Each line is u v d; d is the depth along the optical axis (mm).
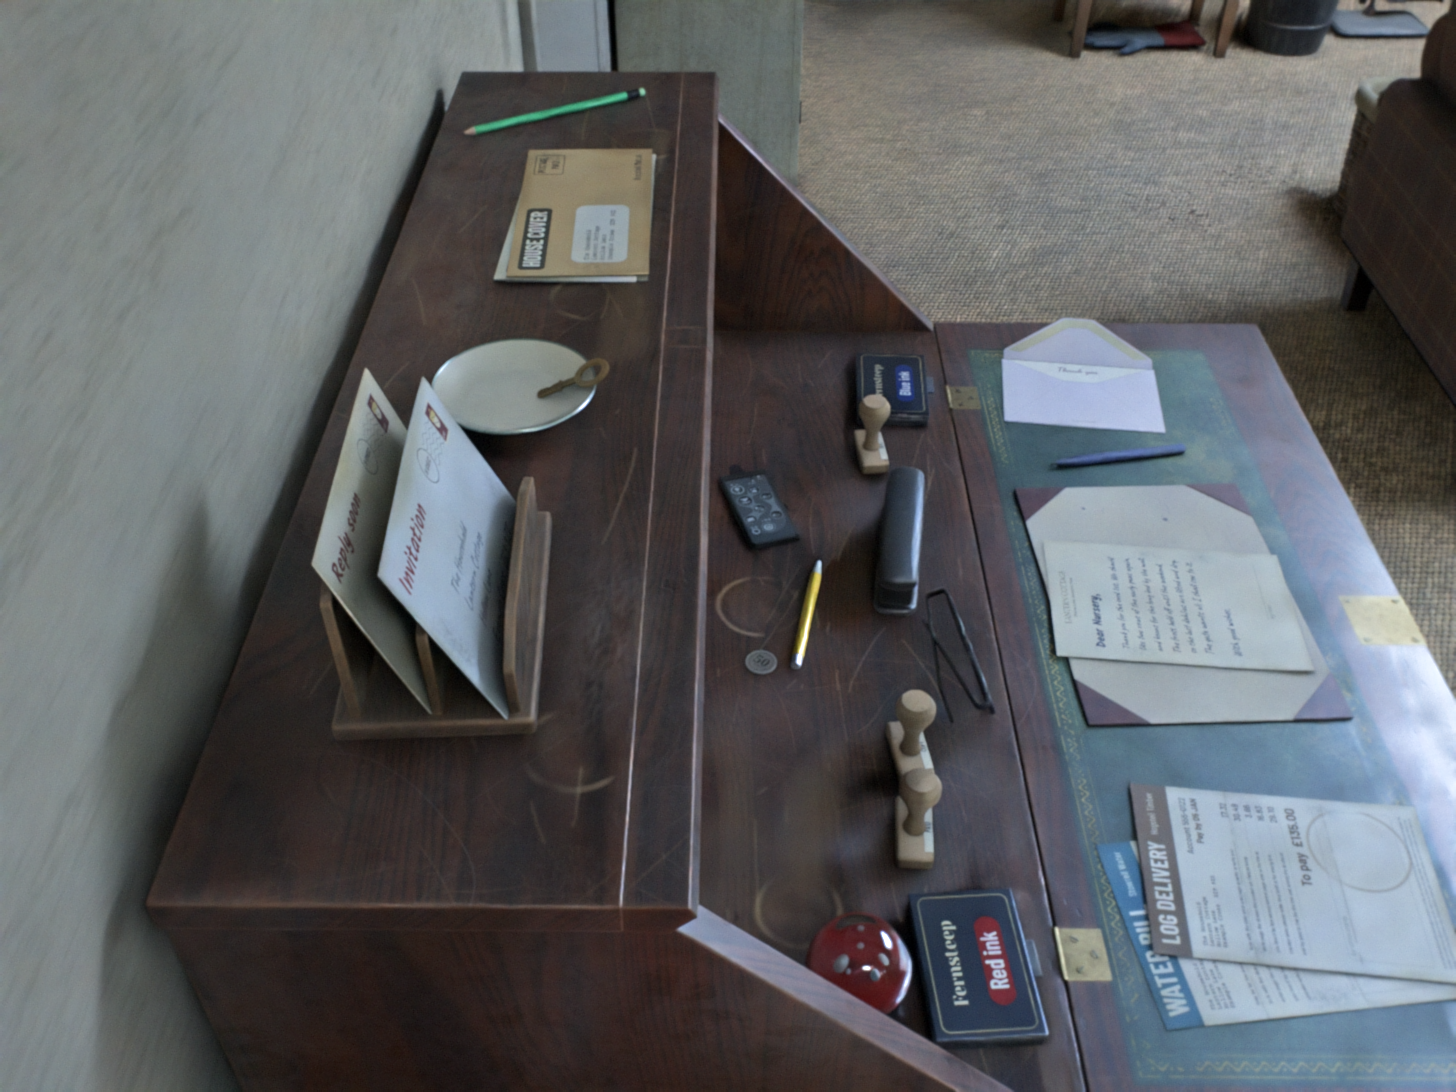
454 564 711
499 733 709
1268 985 918
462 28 1469
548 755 701
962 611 1191
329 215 989
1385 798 1038
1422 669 1139
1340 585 1217
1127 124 3704
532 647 743
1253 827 1014
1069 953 937
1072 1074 872
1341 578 1224
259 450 845
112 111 643
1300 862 991
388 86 1156
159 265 697
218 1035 724
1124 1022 899
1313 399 2737
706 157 1218
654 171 1197
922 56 4061
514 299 1037
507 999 698
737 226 1445
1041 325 1539
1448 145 2496
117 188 649
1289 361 2839
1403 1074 872
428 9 1306
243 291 816
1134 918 958
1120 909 963
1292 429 1392
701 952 668
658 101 1308
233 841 661
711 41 3158
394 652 687
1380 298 3026
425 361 973
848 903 968
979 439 1379
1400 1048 885
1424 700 1113
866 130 3678
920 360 1458
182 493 727
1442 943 941
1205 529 1269
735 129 1389
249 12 825
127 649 662
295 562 813
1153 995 913
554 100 1310
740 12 3114
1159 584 1211
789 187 1419
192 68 738
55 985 593
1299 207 3346
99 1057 634
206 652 761
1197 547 1250
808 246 1460
